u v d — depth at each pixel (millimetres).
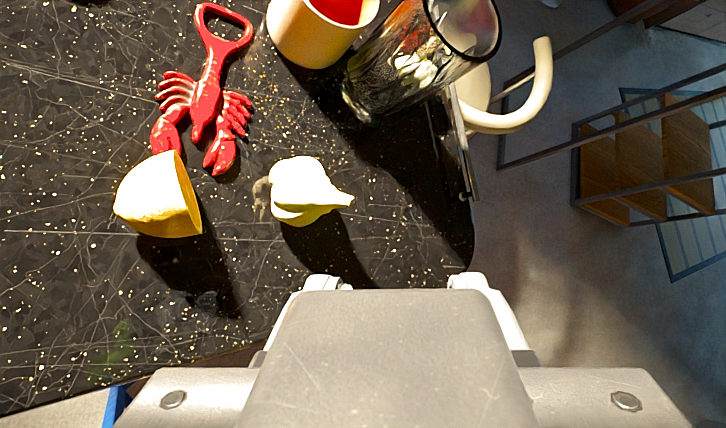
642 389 72
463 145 459
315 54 372
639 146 2200
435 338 53
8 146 277
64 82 300
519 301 1901
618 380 74
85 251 288
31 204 278
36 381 263
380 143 432
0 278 263
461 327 55
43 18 301
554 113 2302
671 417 66
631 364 2245
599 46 2684
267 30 390
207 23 362
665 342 2451
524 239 1993
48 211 282
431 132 471
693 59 3422
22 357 262
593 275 2216
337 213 392
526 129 2152
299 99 394
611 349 2180
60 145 292
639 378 74
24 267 270
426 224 444
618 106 2140
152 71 332
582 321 2102
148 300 302
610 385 73
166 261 312
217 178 342
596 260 2254
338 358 50
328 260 379
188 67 347
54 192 285
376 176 422
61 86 299
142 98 324
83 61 308
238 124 353
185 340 309
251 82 372
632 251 2448
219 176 343
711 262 2922
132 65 325
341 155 406
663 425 65
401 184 436
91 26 315
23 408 258
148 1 340
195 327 314
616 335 2224
